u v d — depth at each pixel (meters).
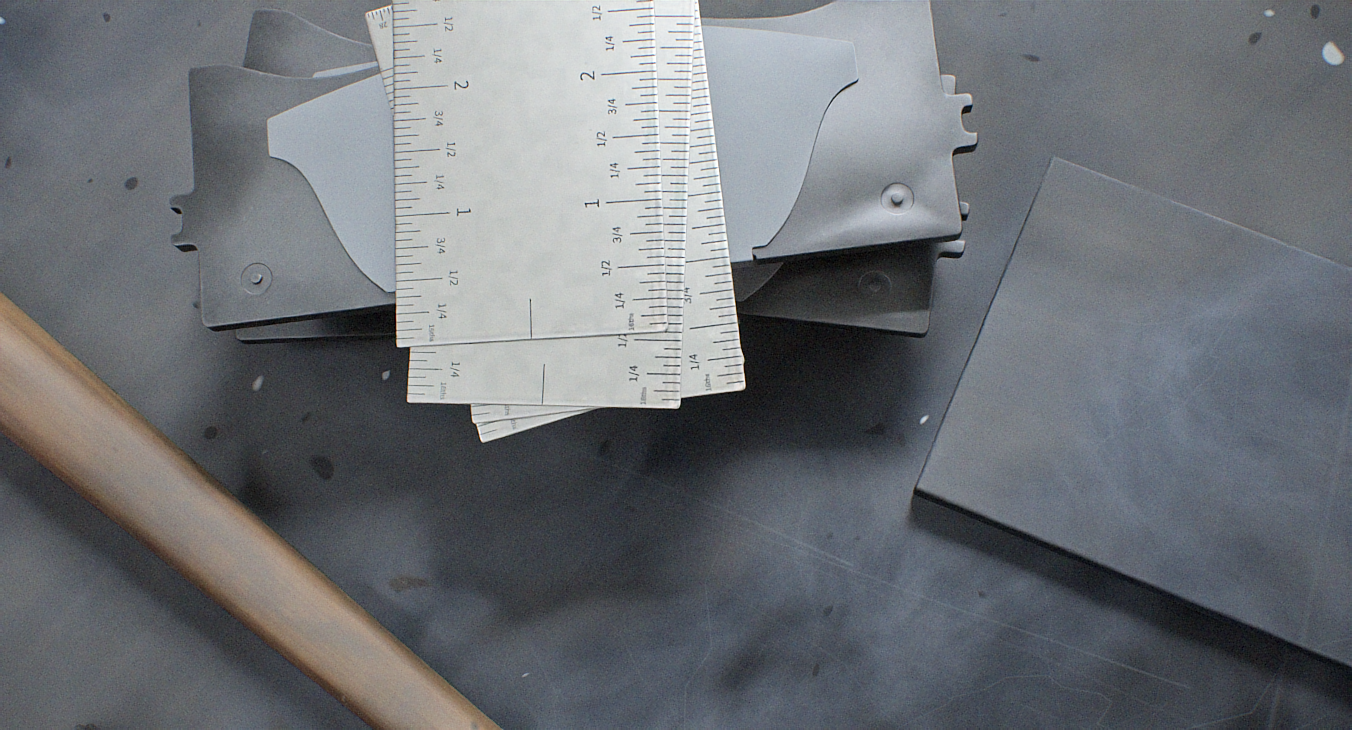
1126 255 0.360
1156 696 0.352
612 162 0.331
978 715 0.355
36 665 0.374
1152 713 0.352
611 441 0.372
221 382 0.382
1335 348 0.352
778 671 0.360
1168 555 0.348
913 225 0.326
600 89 0.334
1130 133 0.374
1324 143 0.370
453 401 0.325
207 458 0.379
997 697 0.355
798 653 0.360
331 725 0.366
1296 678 0.350
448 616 0.368
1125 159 0.373
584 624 0.365
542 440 0.373
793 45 0.334
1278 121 0.372
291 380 0.381
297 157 0.339
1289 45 0.375
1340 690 0.349
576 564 0.368
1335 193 0.368
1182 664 0.353
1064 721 0.353
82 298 0.389
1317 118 0.371
